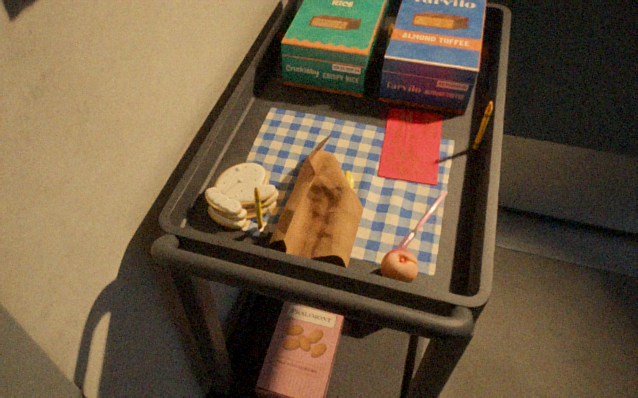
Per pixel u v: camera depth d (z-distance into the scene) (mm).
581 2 1176
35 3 461
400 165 808
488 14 1037
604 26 1200
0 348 495
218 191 744
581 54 1264
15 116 468
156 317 871
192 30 767
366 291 641
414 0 959
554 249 1630
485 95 916
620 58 1243
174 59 733
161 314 889
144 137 700
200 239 675
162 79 712
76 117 552
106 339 722
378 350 1258
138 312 801
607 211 1599
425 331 557
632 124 1360
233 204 728
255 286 600
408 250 706
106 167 628
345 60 875
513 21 1256
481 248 661
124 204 688
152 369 904
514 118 1457
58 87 514
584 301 1514
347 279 634
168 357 965
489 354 1419
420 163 809
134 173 695
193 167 761
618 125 1374
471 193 769
